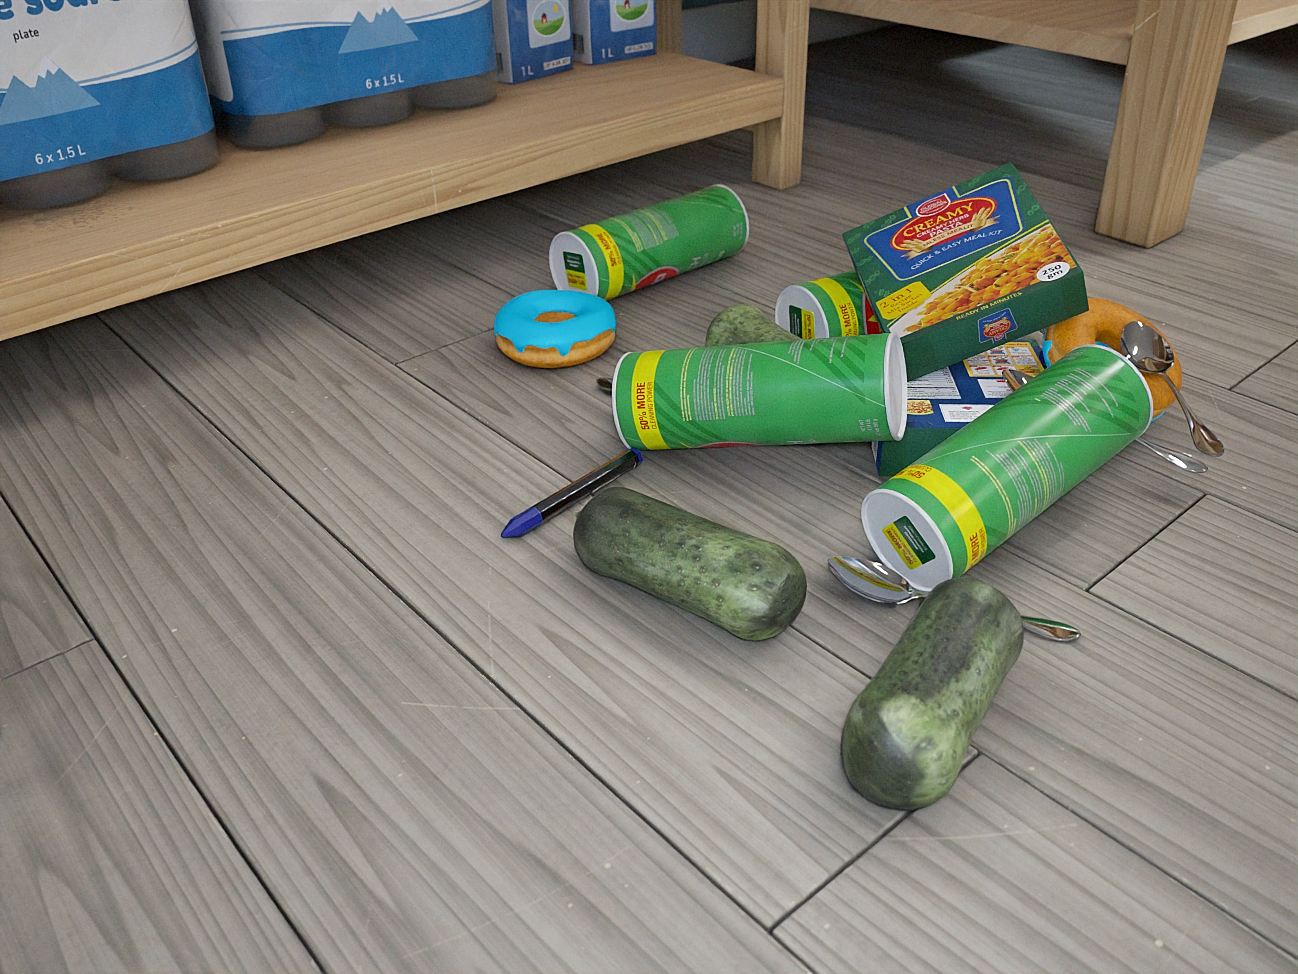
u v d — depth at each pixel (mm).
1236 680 564
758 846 486
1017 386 725
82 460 767
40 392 853
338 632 611
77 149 834
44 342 928
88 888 472
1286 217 1119
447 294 991
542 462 756
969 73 1633
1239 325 910
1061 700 556
